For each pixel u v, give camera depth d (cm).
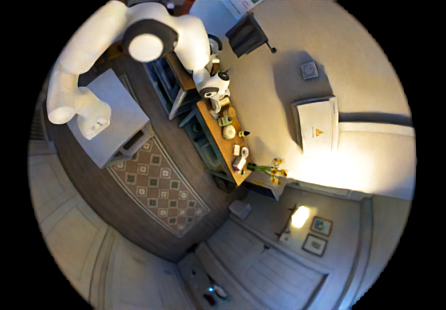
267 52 39.2
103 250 41.1
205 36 15.8
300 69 34.4
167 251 124.6
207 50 20.5
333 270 39.5
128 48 7.8
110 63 53.5
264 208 177.3
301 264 74.3
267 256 107.7
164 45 11.3
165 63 66.0
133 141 78.6
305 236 98.7
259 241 133.9
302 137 48.4
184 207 142.1
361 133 25.3
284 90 48.9
